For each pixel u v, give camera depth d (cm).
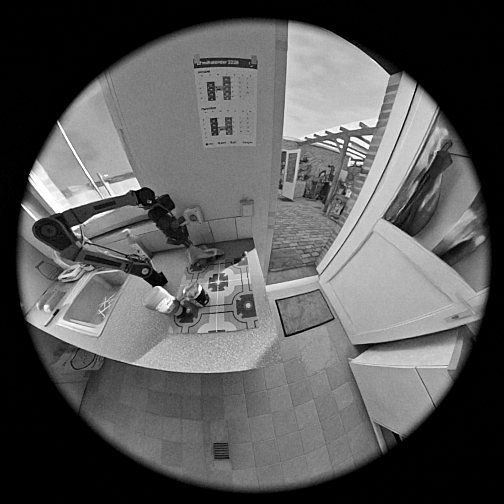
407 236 35.3
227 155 31.9
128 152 22.2
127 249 49.6
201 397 51.2
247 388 59.4
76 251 11.0
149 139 20.5
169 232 35.2
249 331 28.8
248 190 43.8
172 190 36.4
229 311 33.3
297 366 70.5
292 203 390.9
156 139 21.4
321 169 402.7
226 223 53.7
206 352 23.8
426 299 25.2
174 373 61.7
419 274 30.0
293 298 121.5
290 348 83.0
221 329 28.9
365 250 67.2
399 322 38.4
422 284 28.1
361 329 68.3
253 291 39.0
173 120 19.0
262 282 41.8
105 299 42.7
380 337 48.8
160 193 35.6
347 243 89.3
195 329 28.3
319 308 109.5
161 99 13.1
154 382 51.6
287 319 104.0
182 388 53.9
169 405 41.1
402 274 39.9
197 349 24.2
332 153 347.3
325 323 96.2
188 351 23.4
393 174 33.9
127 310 29.1
